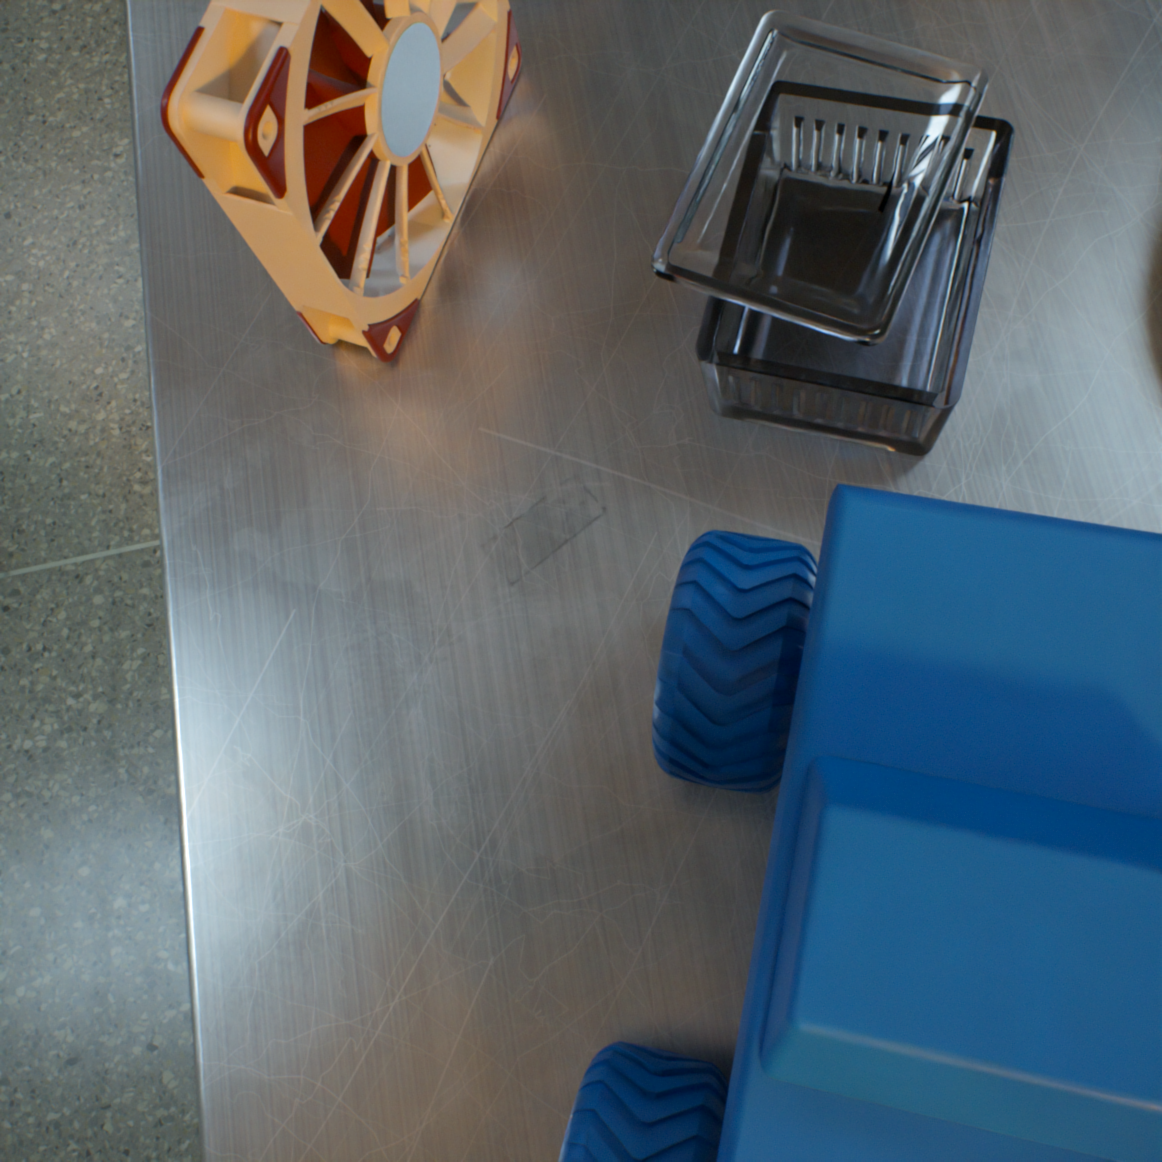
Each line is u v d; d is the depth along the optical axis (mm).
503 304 400
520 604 370
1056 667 248
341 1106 335
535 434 385
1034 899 217
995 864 219
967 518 259
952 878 219
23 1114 1204
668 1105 275
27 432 1423
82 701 1321
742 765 302
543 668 364
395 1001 341
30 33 1592
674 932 338
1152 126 392
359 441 392
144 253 422
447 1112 332
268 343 406
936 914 218
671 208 403
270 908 353
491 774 356
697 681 294
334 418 395
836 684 252
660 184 406
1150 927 213
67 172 1522
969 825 223
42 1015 1230
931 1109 225
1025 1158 224
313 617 377
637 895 342
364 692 368
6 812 1295
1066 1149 223
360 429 393
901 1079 219
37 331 1461
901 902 219
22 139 1545
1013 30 407
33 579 1369
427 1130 331
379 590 377
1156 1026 209
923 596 255
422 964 343
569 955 340
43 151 1536
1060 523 257
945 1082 216
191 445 398
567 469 381
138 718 1308
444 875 350
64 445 1413
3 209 1517
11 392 1441
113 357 1439
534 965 340
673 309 392
